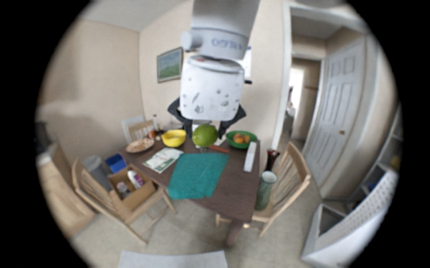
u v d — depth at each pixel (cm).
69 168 52.2
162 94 131.0
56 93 35.6
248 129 103.0
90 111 80.2
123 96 121.9
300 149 218.8
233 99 15.3
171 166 60.2
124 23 72.4
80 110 67.5
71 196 35.8
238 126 106.1
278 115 85.3
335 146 92.6
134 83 133.5
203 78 12.0
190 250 58.2
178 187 45.5
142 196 58.1
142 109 160.3
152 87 134.4
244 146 75.2
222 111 17.0
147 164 58.5
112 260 29.7
